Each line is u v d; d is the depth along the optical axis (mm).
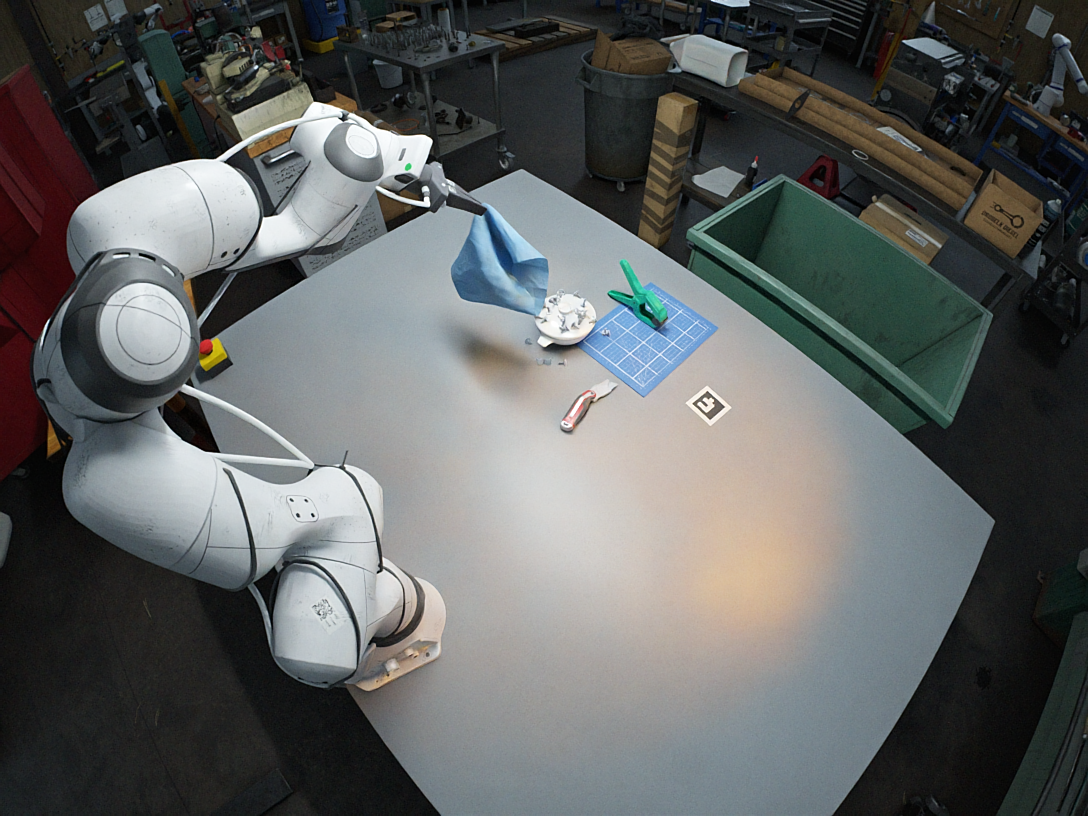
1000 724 1222
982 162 3737
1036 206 1194
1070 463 1815
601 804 625
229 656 1454
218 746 1275
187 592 1569
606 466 946
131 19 3018
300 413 1016
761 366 1078
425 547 859
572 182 2947
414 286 1223
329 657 425
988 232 1286
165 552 311
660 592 813
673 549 855
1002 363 2181
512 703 715
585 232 1337
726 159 3184
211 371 1057
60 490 1777
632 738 682
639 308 1124
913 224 1685
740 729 680
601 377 1060
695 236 1252
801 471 933
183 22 3756
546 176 2989
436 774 650
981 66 3752
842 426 989
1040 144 4012
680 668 741
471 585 823
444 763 660
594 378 1059
